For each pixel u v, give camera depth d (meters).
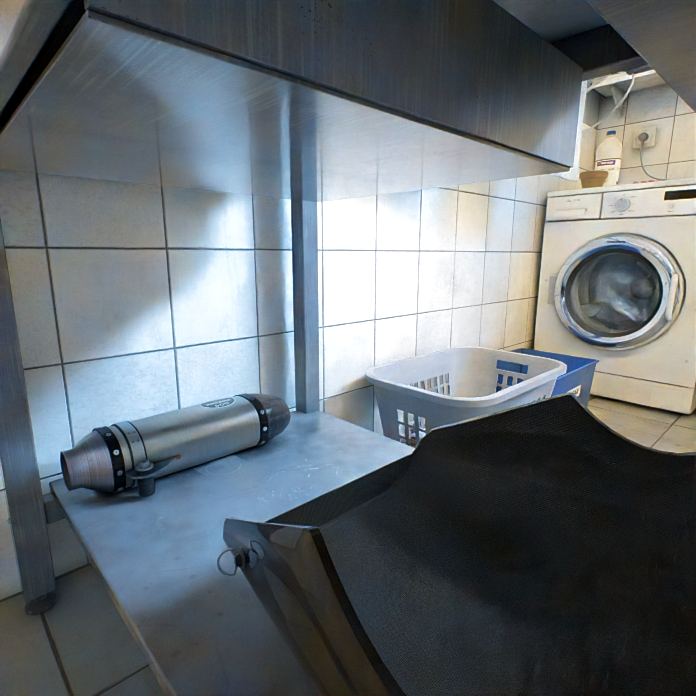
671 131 2.028
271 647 0.444
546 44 0.476
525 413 0.596
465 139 0.414
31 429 0.703
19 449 0.696
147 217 0.848
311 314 1.055
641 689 0.399
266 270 1.045
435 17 0.352
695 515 0.488
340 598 0.259
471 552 0.562
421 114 0.358
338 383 1.262
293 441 0.931
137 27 0.216
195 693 0.398
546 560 0.542
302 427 1.006
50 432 0.792
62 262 0.765
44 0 0.202
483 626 0.461
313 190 0.752
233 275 0.989
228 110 0.332
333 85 0.295
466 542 0.576
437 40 0.357
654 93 2.054
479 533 0.588
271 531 0.332
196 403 0.975
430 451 0.685
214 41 0.238
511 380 1.536
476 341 1.745
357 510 0.614
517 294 1.919
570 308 1.868
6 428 0.680
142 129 0.383
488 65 0.410
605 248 1.732
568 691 0.396
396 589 0.498
